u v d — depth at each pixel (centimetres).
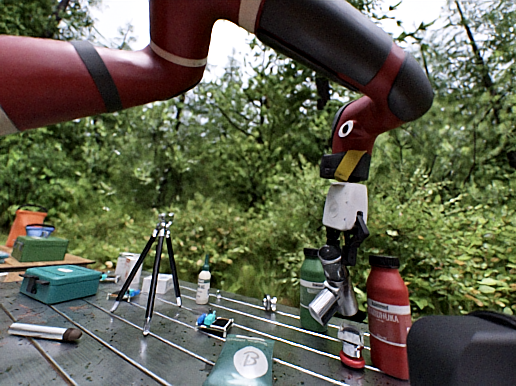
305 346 38.9
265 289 208.2
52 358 29.5
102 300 55.1
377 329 33.7
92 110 26.7
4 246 151.9
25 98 20.6
